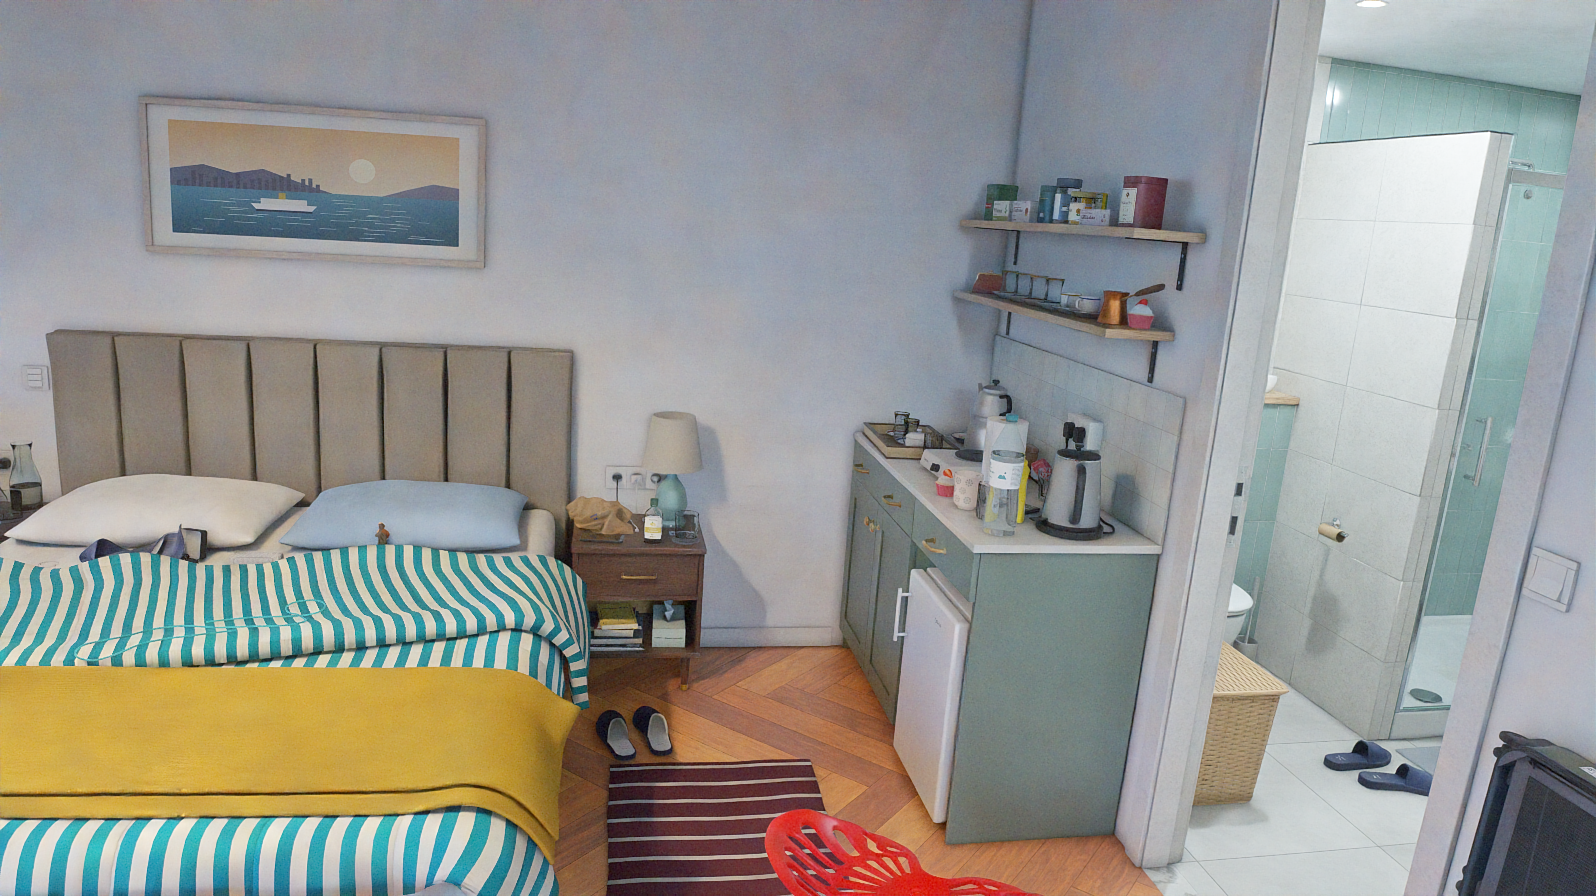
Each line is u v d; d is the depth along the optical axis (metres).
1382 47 3.610
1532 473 1.585
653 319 3.662
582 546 3.373
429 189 3.411
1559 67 3.624
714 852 2.687
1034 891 2.621
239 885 1.595
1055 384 3.360
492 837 1.698
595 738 3.233
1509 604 1.620
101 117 3.190
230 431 3.402
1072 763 2.814
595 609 3.827
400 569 2.800
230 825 1.641
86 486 3.096
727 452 3.824
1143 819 2.722
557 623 2.571
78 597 2.442
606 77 3.446
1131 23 2.930
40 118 3.157
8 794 1.660
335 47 3.272
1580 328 1.521
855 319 3.795
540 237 3.527
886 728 3.436
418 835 1.666
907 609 3.144
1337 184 3.787
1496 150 3.119
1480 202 3.150
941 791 2.821
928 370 3.892
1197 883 2.691
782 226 3.669
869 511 3.646
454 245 3.467
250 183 3.304
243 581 2.630
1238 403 2.471
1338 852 2.866
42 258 3.252
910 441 3.528
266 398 3.403
